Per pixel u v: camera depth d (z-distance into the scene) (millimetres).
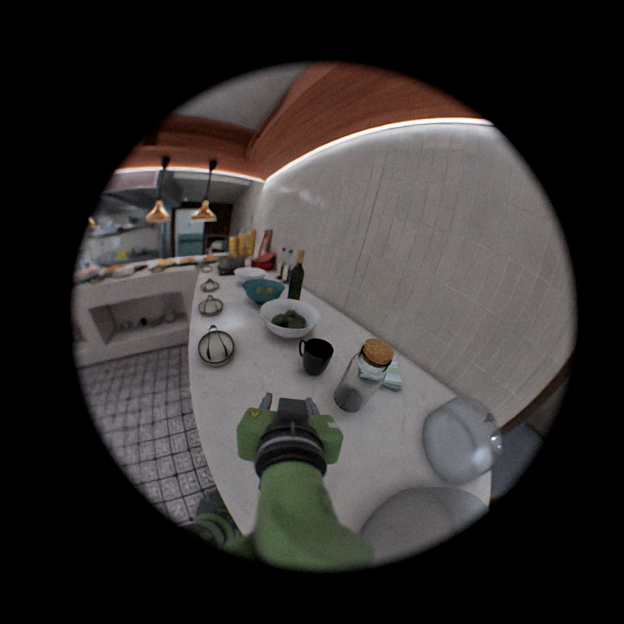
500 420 248
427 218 432
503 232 220
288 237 1210
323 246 910
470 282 368
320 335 629
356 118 336
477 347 369
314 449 88
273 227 1419
